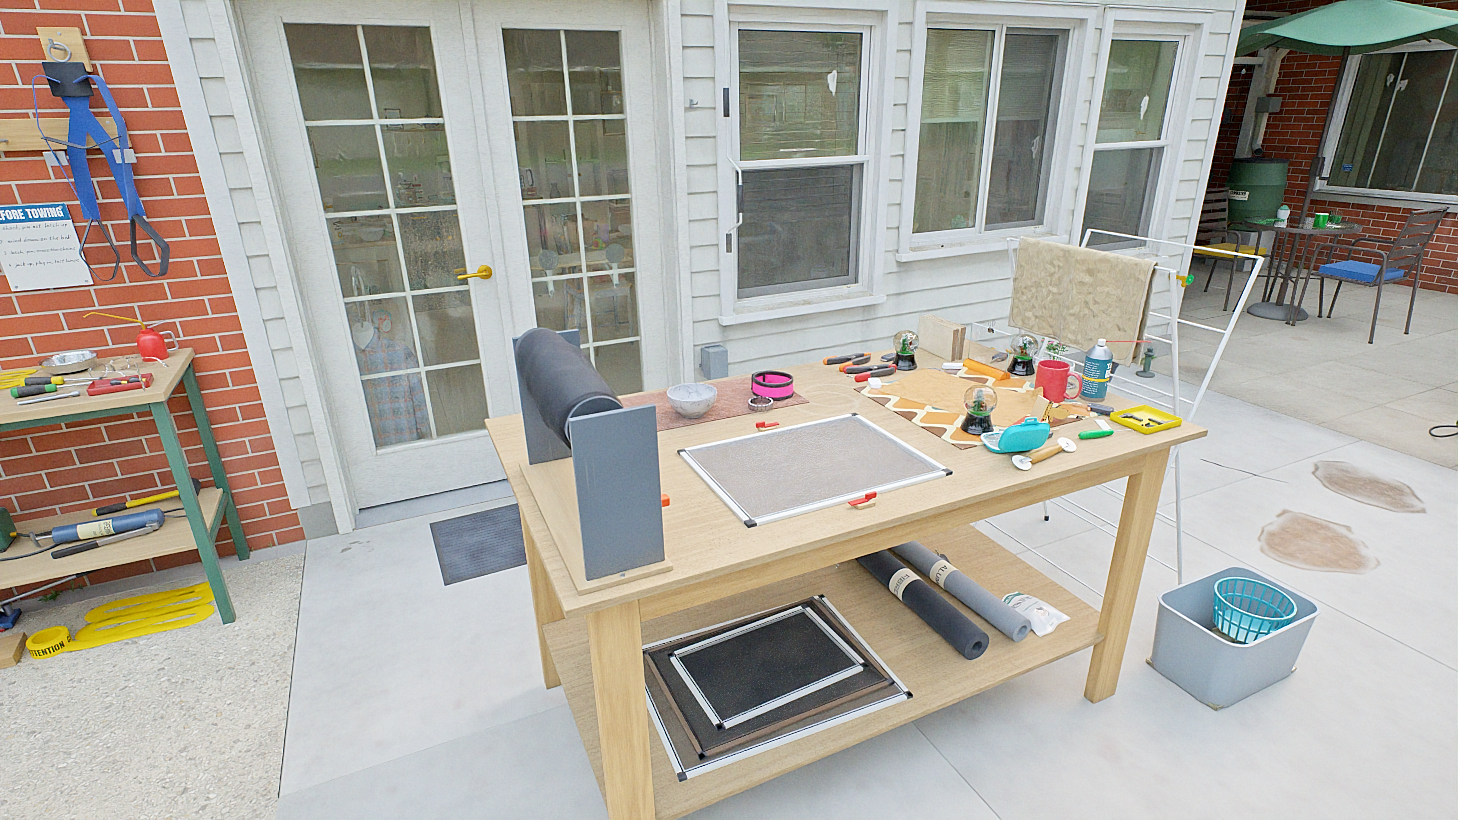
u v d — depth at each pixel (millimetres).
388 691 2253
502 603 2644
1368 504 3189
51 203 2367
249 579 2802
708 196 3306
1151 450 1775
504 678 2297
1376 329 5552
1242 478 3425
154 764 2013
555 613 2170
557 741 2066
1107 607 2055
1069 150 4071
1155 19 4020
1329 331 5523
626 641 1359
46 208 2359
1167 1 4045
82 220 2413
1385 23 4702
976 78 3964
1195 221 4740
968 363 2285
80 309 2488
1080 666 2309
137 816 1866
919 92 3550
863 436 1840
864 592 2285
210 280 2615
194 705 2211
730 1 3033
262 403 2815
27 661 2400
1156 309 4889
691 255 3363
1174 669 2221
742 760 1708
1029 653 2023
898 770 1960
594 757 1722
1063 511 3175
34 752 2057
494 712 2169
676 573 1314
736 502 1529
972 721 2111
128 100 2363
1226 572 2371
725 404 2041
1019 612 2152
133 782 1960
